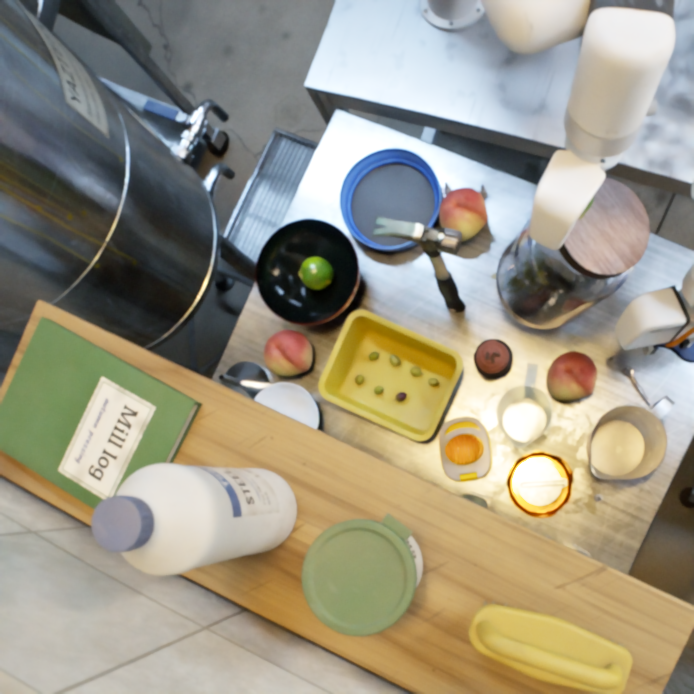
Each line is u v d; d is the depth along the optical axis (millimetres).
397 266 1103
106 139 902
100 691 399
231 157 2047
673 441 1049
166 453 636
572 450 1066
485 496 1003
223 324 2038
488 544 617
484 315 1086
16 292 896
